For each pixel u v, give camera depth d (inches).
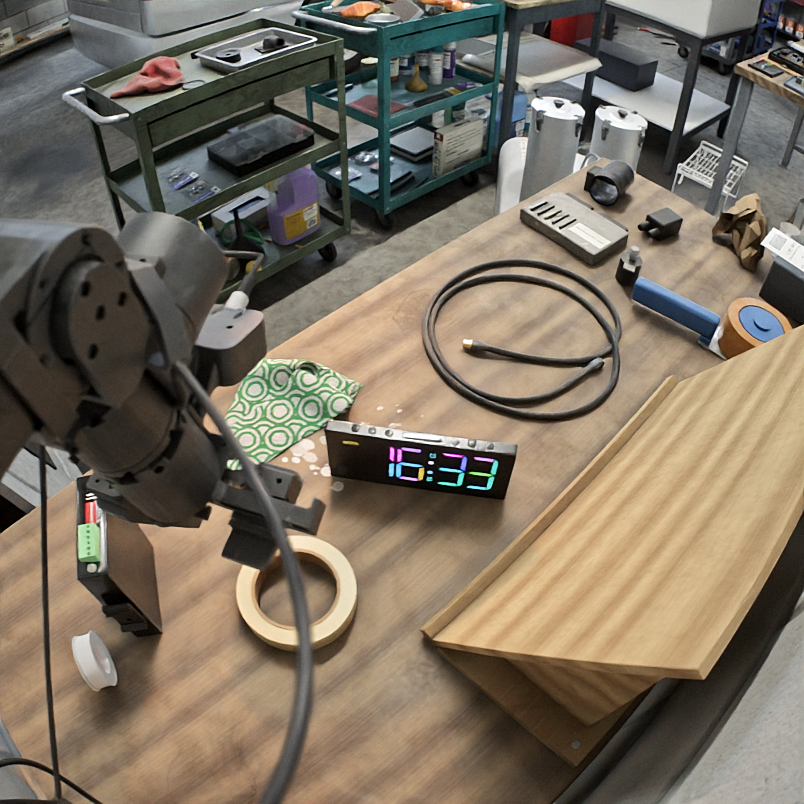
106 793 16.96
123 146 118.83
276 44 66.60
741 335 29.11
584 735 18.57
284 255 83.55
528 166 70.22
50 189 108.94
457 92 88.33
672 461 20.61
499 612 19.40
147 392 10.23
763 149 124.93
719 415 20.93
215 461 13.10
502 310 33.02
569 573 18.49
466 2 80.12
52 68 164.81
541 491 25.82
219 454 13.45
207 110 60.01
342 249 92.53
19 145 125.36
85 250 7.66
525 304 33.35
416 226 96.47
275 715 19.62
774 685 10.37
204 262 11.28
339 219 87.08
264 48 66.82
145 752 18.25
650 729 18.14
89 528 17.78
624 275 34.04
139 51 107.59
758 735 8.98
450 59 90.17
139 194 70.67
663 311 32.02
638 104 112.81
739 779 8.07
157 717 19.21
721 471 16.86
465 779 18.12
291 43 68.49
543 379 29.88
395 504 25.46
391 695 20.24
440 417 28.38
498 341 31.51
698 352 31.20
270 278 88.23
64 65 165.05
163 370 10.35
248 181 69.15
